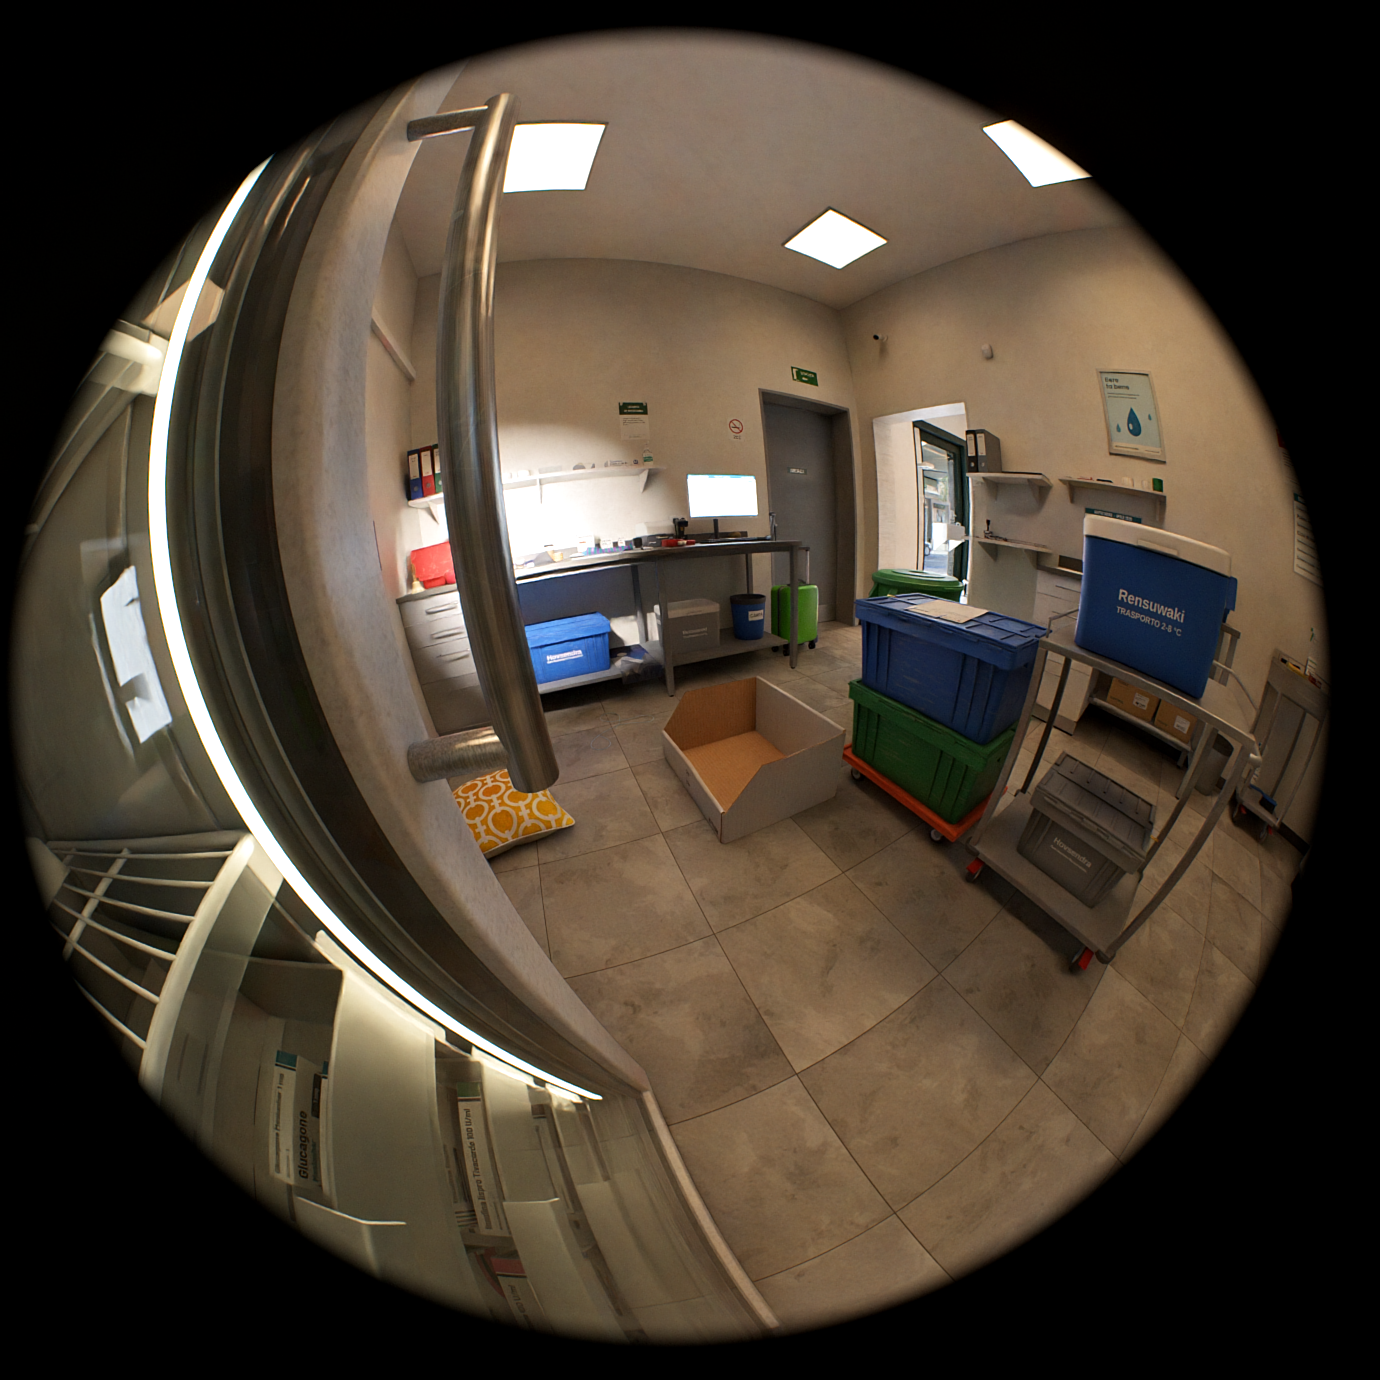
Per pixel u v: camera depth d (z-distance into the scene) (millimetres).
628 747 1817
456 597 1674
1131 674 346
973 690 796
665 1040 594
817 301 2109
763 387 2363
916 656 979
